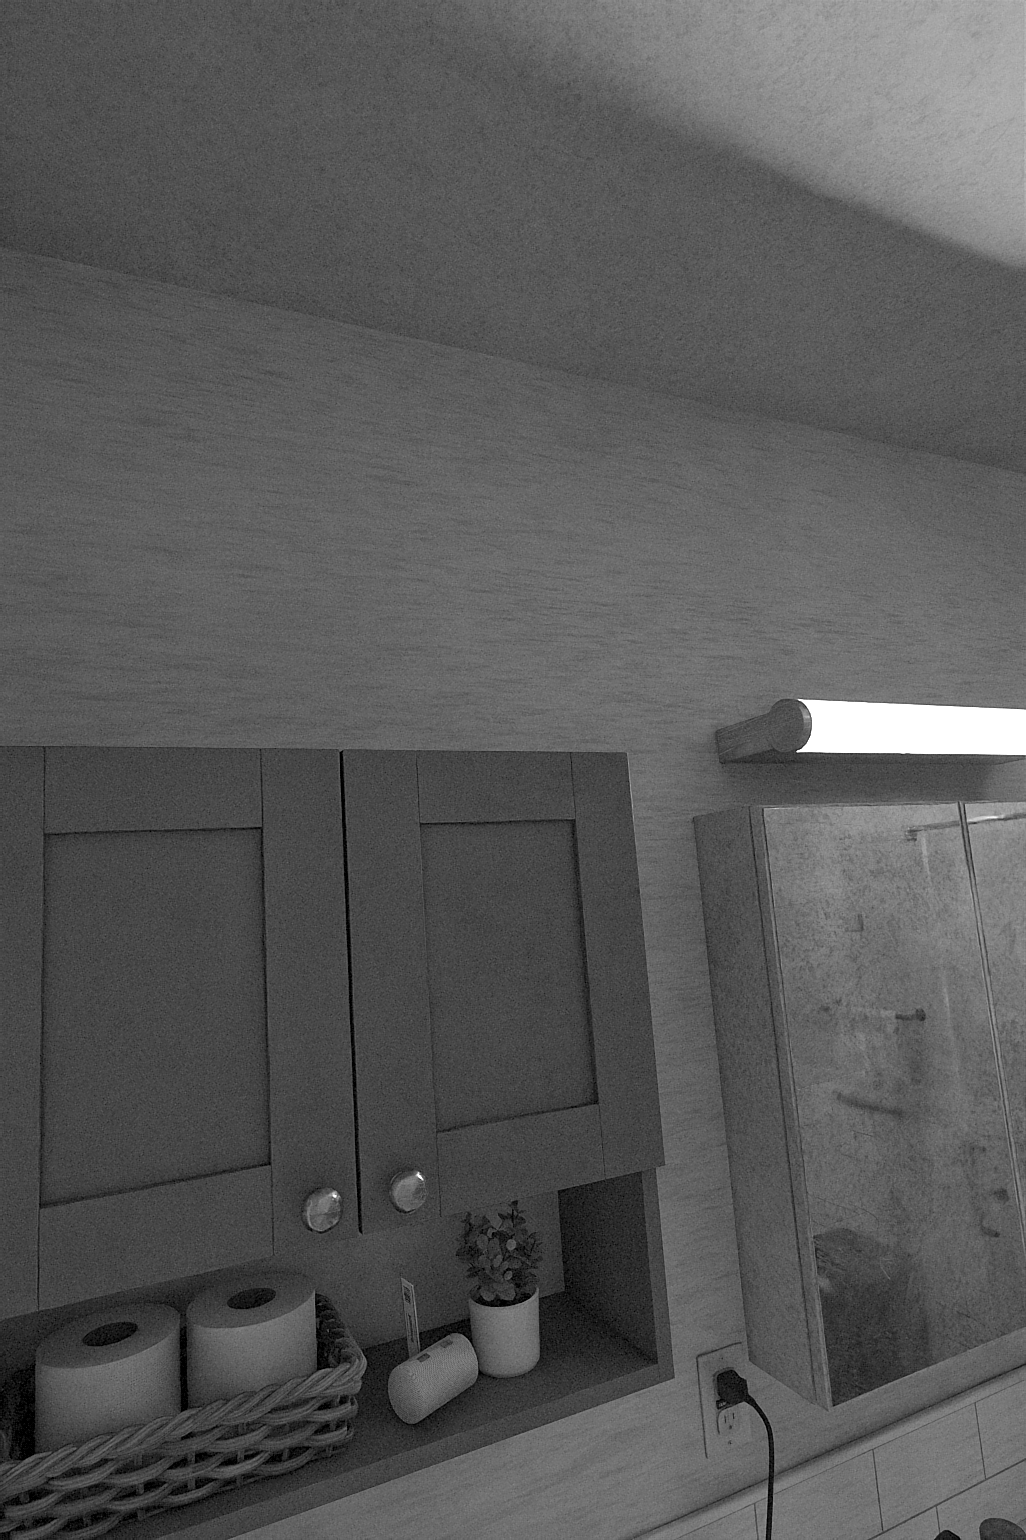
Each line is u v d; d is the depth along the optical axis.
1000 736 1.247
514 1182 0.788
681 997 1.153
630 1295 0.882
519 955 0.836
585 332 1.165
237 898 0.737
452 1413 0.780
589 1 0.734
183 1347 0.820
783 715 1.119
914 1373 1.042
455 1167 0.768
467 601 1.119
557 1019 0.842
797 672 1.340
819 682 1.356
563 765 0.884
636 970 0.879
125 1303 0.826
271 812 0.753
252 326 1.059
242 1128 0.708
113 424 0.969
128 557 0.951
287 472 1.046
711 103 0.838
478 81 0.799
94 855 0.697
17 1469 0.626
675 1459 1.039
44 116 0.803
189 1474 0.674
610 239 1.003
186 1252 0.670
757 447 1.387
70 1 0.705
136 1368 0.692
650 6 0.742
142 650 0.941
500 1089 0.806
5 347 0.935
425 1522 0.911
